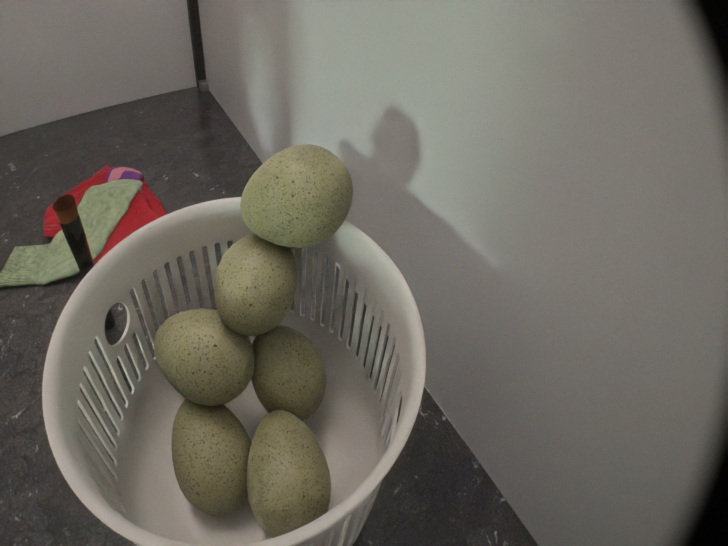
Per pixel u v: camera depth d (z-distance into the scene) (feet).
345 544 0.737
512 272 0.845
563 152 0.672
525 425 0.908
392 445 0.602
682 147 0.491
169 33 2.676
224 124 2.522
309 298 1.148
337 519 0.525
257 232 0.871
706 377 0.515
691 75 0.453
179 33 2.707
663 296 0.564
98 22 2.428
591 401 0.729
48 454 1.092
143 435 1.049
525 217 0.781
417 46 0.933
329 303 1.109
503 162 0.797
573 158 0.657
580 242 0.683
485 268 0.915
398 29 0.975
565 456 0.814
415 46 0.939
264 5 1.660
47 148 2.329
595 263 0.665
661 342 0.580
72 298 0.788
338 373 1.185
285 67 1.627
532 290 0.807
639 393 0.632
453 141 0.909
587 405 0.739
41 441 1.117
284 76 1.657
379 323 0.942
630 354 0.636
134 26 2.546
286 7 1.485
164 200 1.953
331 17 1.230
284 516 0.798
